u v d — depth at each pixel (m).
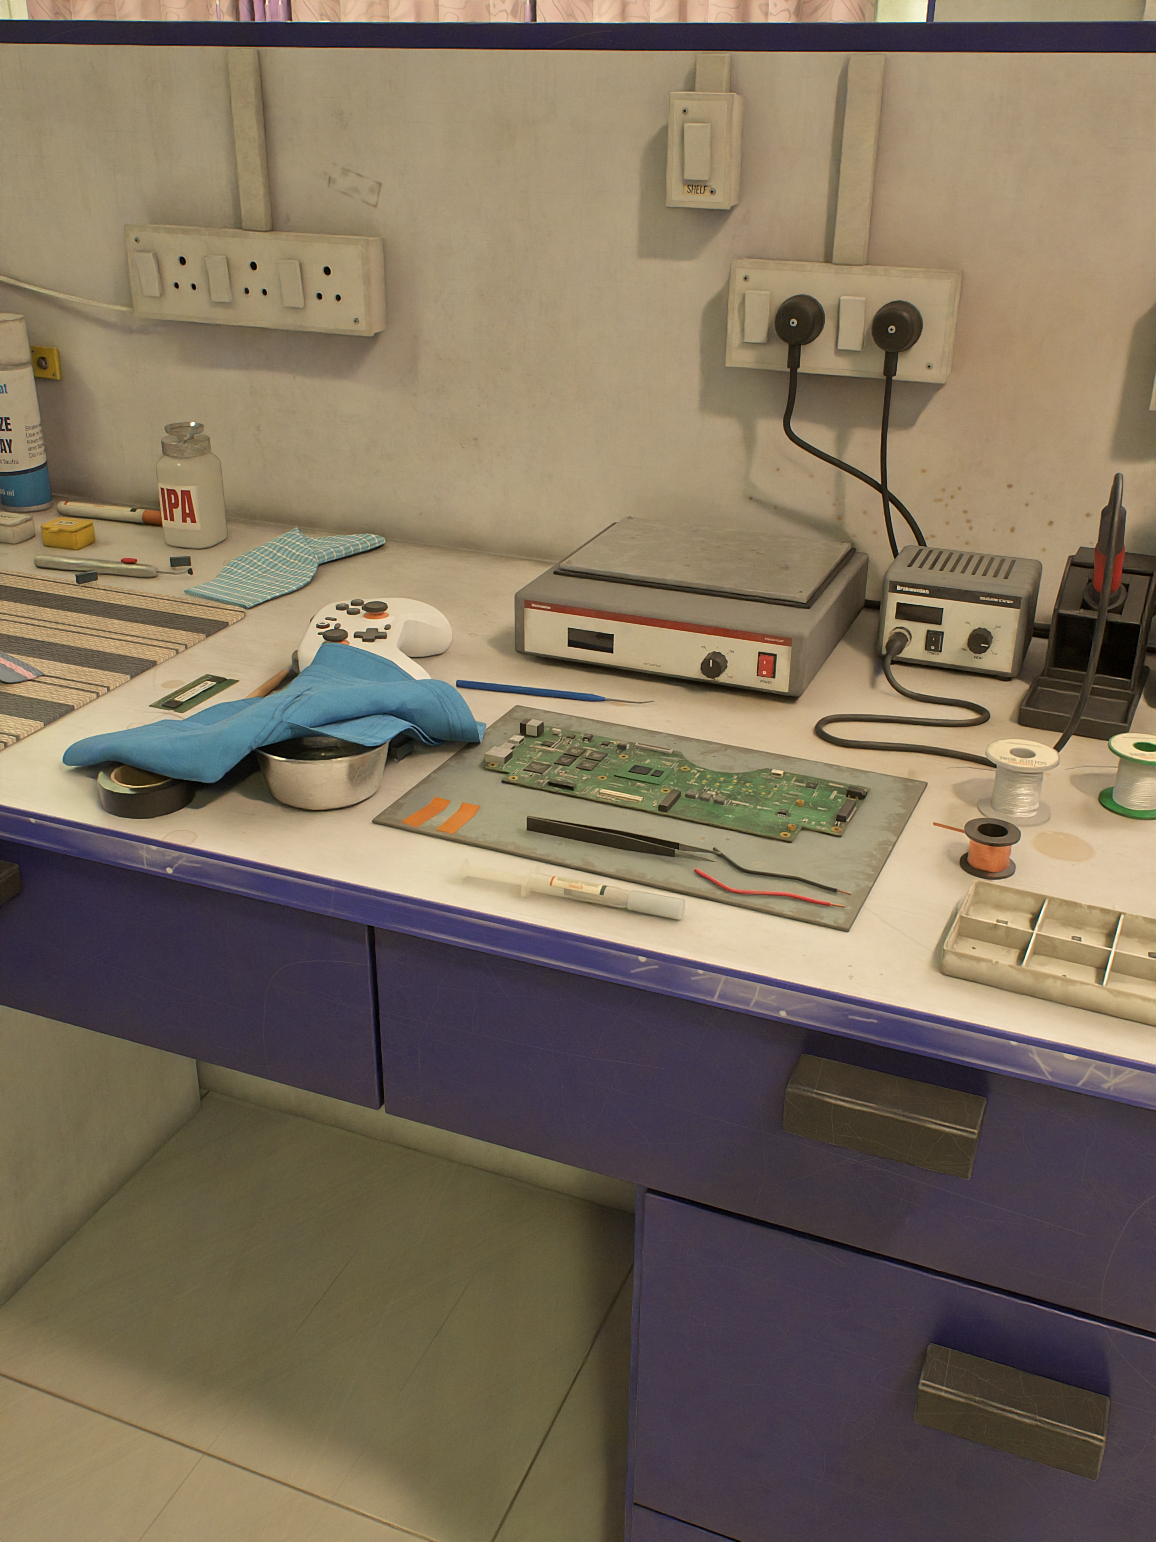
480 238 1.282
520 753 0.987
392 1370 1.479
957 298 1.144
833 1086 0.747
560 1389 1.460
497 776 0.960
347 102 1.279
